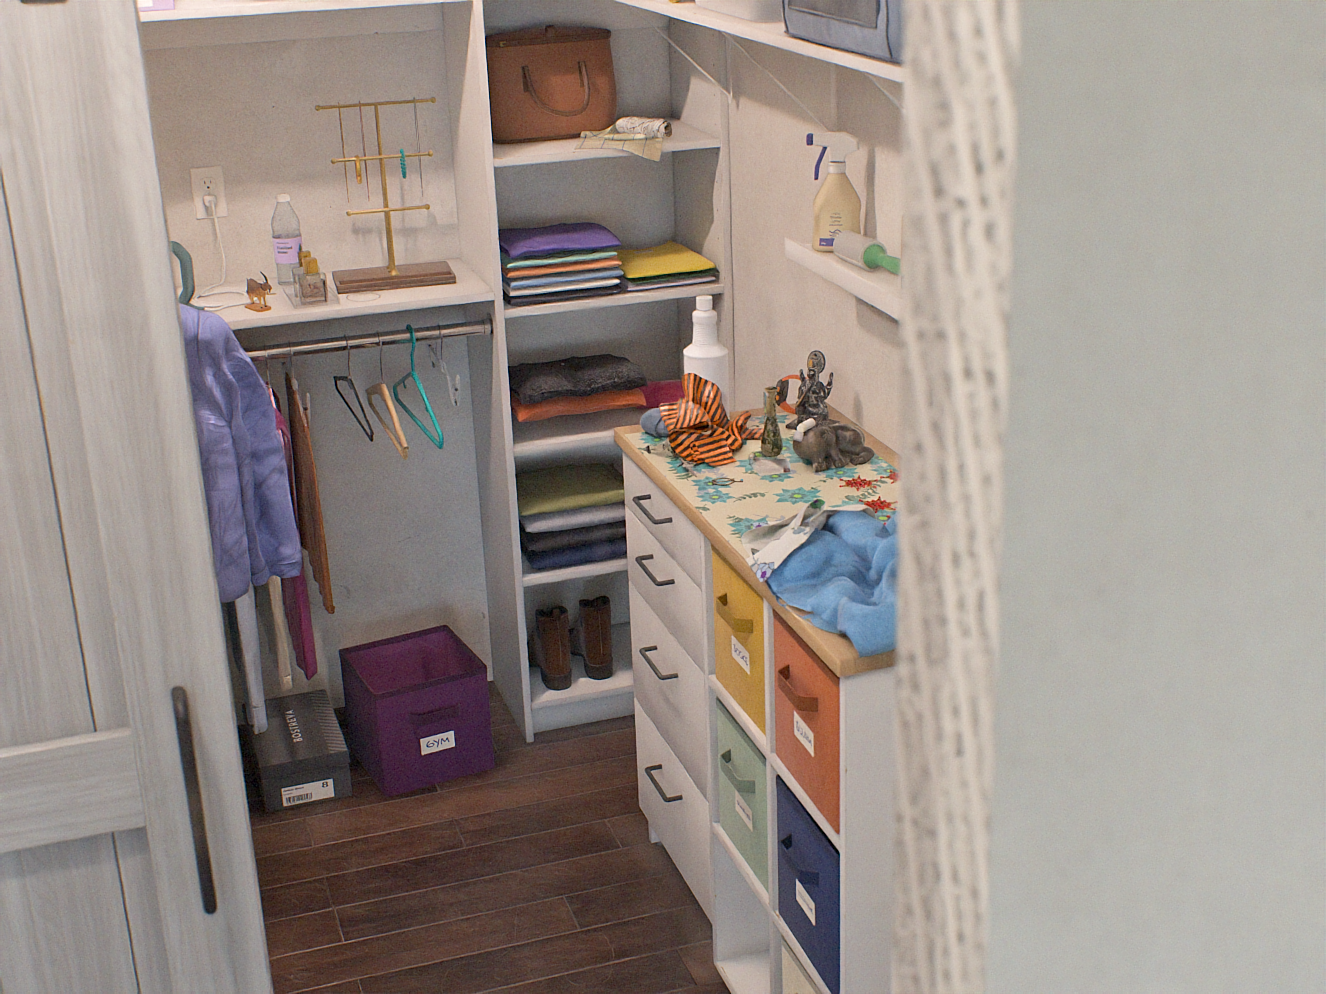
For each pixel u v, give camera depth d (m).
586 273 3.943
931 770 1.025
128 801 2.016
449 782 4.091
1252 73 0.858
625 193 4.255
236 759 2.041
